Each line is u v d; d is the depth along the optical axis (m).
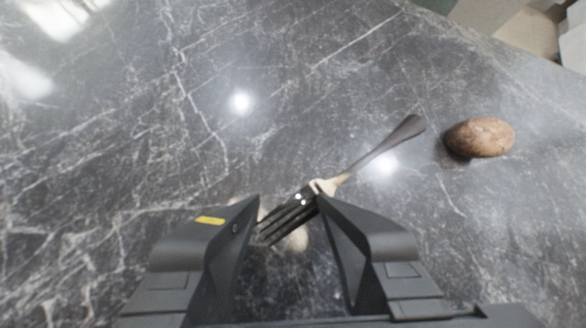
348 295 0.092
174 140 0.155
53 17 0.181
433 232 0.156
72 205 0.131
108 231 0.128
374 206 0.157
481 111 0.210
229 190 0.147
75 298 0.114
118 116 0.156
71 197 0.132
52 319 0.110
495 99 0.219
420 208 0.162
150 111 0.161
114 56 0.175
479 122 0.166
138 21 0.192
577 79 0.252
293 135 0.170
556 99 0.233
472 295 0.144
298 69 0.197
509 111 0.215
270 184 0.153
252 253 0.134
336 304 0.130
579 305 0.151
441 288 0.142
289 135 0.170
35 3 0.183
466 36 0.253
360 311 0.079
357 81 0.202
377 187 0.164
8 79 0.155
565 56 1.302
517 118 0.213
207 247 0.066
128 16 0.192
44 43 0.170
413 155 0.179
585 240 0.172
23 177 0.133
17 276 0.115
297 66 0.198
